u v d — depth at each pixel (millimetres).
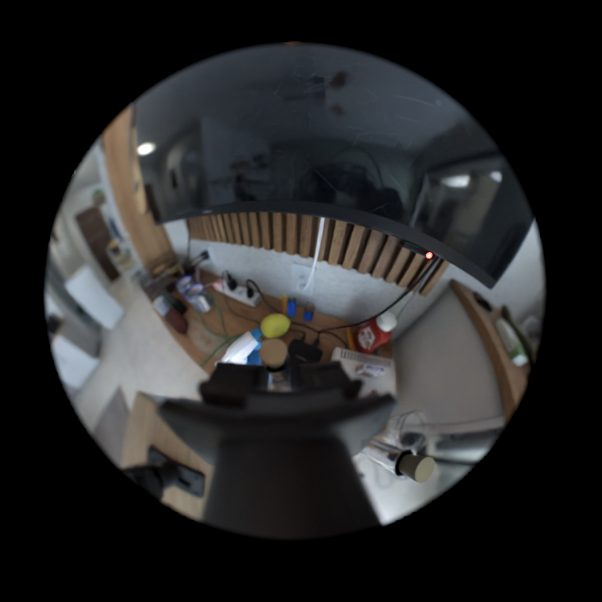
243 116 53
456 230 55
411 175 53
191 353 308
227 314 441
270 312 462
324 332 402
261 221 305
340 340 385
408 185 61
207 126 59
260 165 96
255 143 78
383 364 269
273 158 87
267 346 85
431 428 81
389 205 81
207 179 122
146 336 716
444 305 203
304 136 64
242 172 106
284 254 381
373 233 219
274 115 51
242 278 558
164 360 622
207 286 555
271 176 103
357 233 234
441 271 180
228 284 463
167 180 136
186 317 408
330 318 452
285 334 398
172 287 495
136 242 420
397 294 300
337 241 266
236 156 92
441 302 217
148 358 581
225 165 102
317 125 53
